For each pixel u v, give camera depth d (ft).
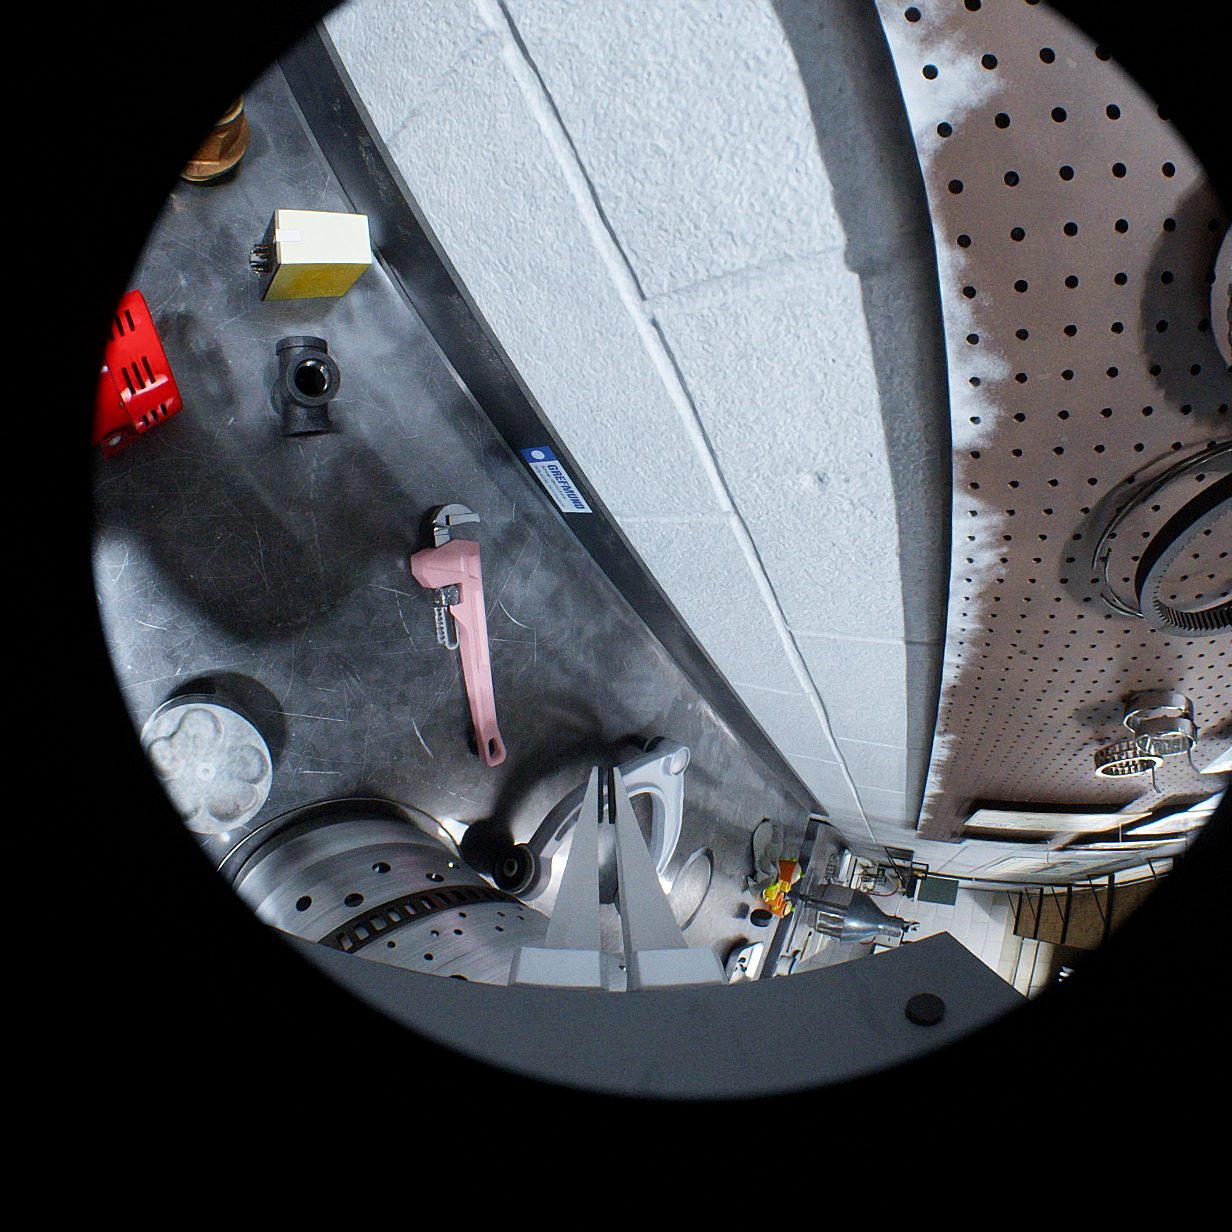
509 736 1.386
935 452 0.930
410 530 1.148
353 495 1.006
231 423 0.731
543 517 1.592
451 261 1.012
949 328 0.649
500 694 1.375
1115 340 0.531
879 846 6.189
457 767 1.196
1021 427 0.708
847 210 0.665
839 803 4.067
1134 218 0.403
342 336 0.965
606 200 0.792
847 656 1.709
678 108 0.625
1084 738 1.383
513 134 0.734
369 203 0.907
